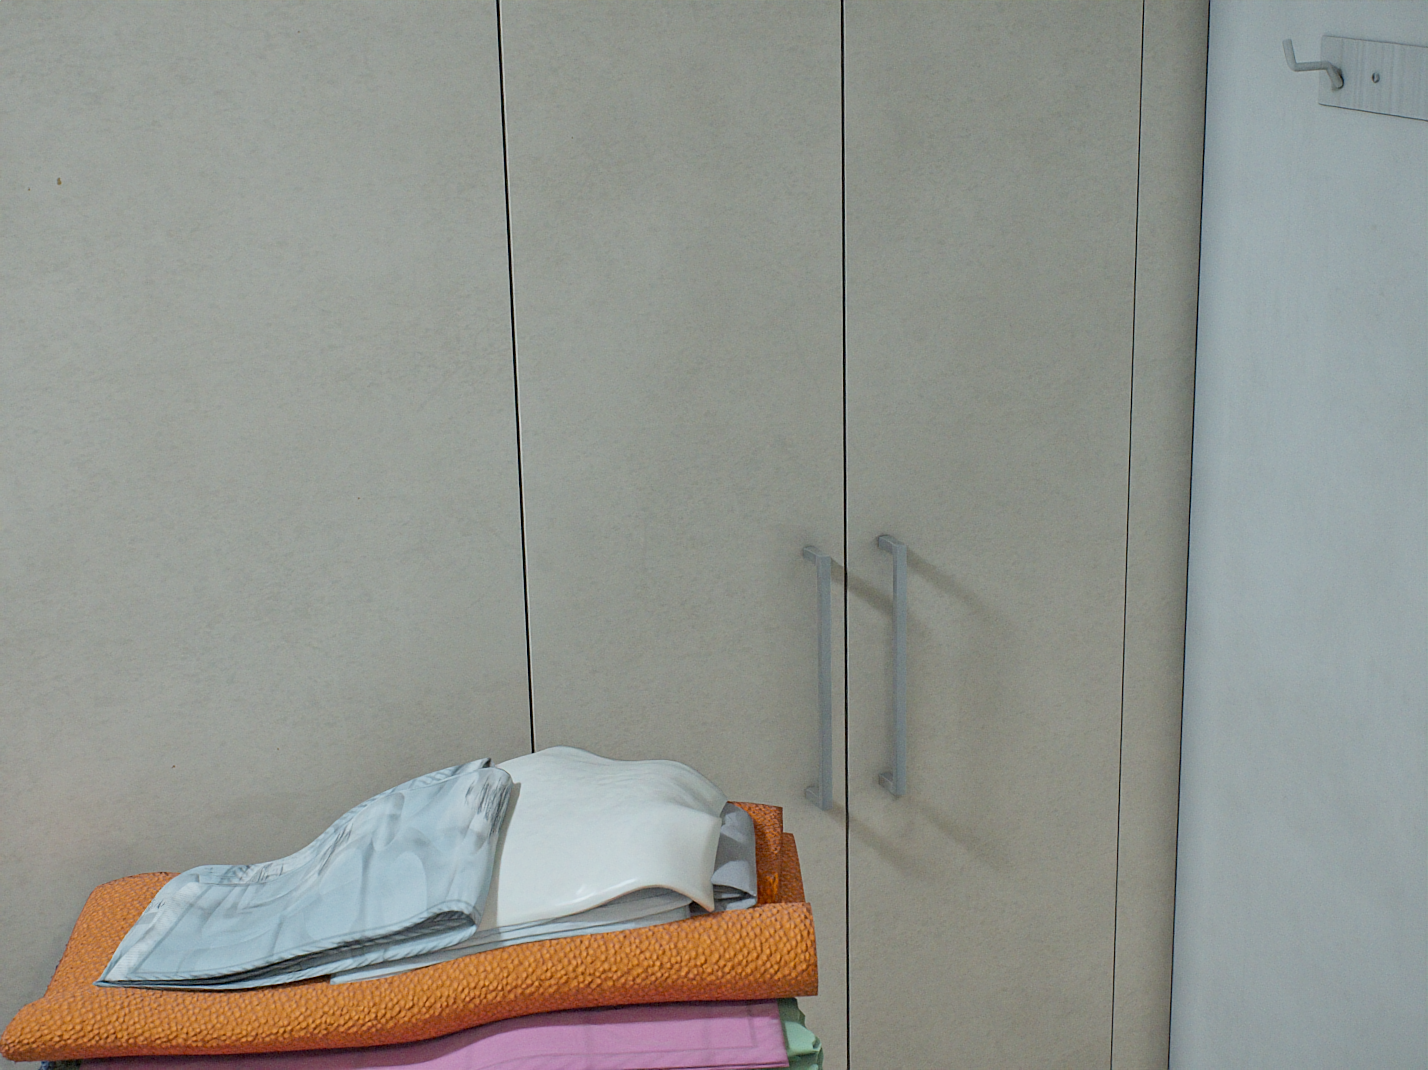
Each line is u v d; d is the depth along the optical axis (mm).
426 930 1693
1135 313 2314
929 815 2359
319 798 2060
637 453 2112
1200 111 2287
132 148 1848
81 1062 1723
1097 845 2466
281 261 1924
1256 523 2316
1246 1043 2459
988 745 2369
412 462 2019
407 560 2040
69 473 1891
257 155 1893
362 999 1679
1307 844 2319
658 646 2172
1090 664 2401
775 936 1684
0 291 1831
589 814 1760
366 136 1928
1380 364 2124
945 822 2370
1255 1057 2449
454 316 2002
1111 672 2415
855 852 2330
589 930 1697
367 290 1962
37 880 1966
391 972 1694
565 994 1678
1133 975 2535
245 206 1899
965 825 2382
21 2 1784
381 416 1996
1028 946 2460
